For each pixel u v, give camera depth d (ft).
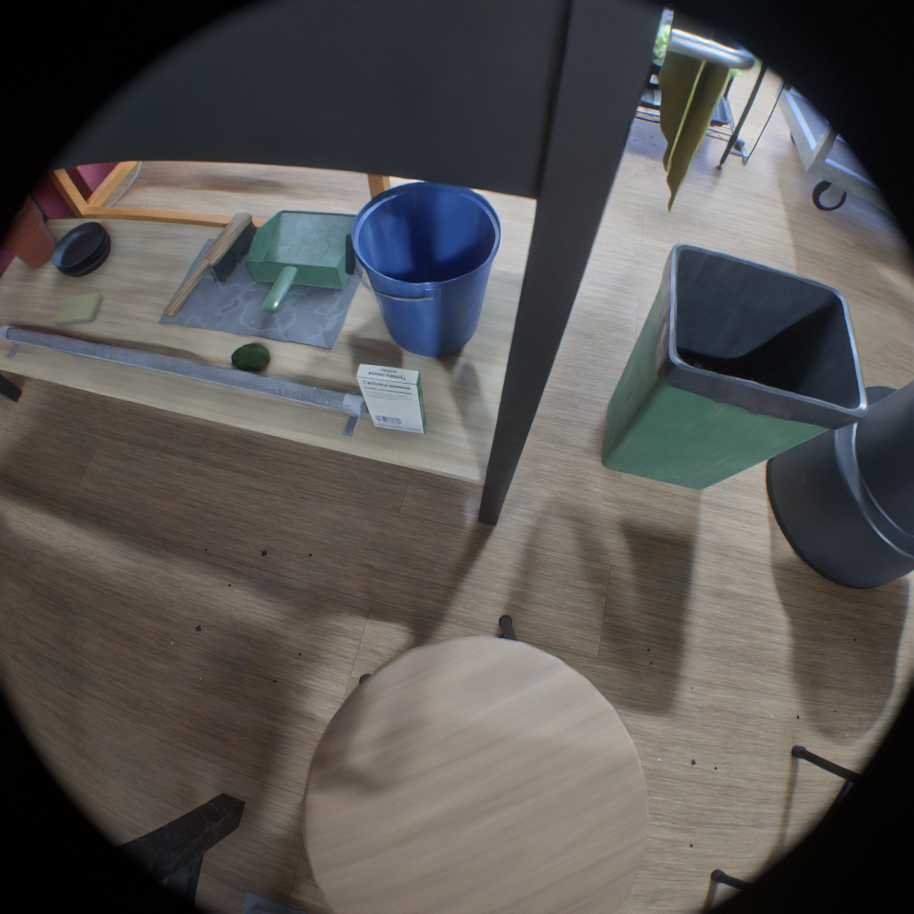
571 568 2.894
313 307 2.691
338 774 1.189
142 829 2.269
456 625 2.765
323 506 3.052
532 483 3.112
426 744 1.222
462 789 1.177
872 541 2.363
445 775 1.191
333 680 2.644
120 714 2.531
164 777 2.404
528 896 1.067
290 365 2.546
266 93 0.725
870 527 2.333
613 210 4.153
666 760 2.461
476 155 0.769
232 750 2.482
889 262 4.065
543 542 2.958
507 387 1.394
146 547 2.938
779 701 2.561
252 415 2.426
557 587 2.850
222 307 2.703
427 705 1.261
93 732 2.477
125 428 3.282
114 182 3.882
